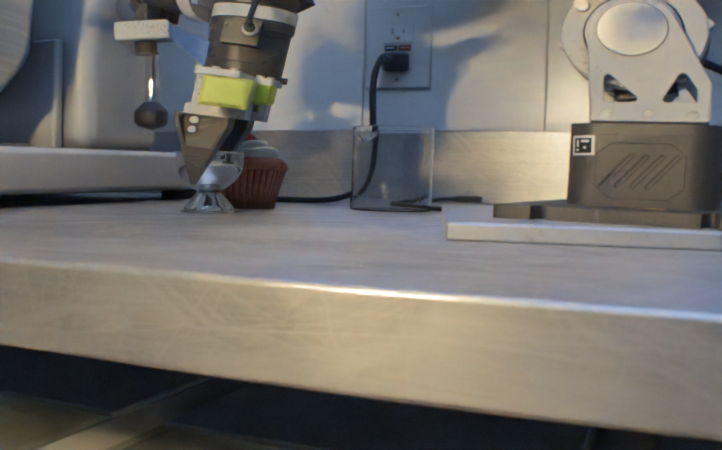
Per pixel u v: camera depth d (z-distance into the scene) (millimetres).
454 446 614
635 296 207
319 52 946
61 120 794
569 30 432
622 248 353
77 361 874
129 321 256
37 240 341
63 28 783
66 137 802
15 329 278
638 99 412
